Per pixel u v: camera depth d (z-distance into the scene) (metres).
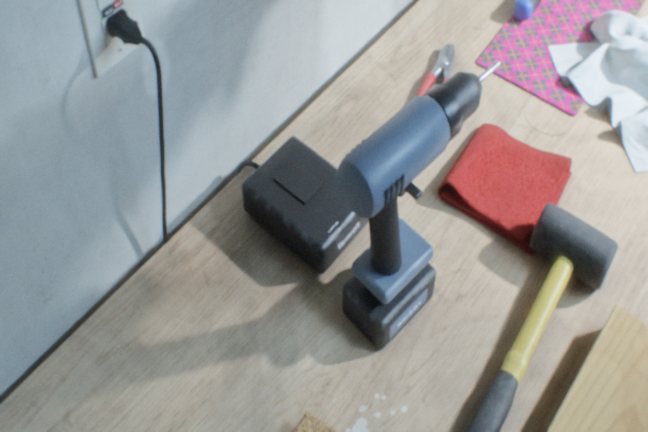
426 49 1.232
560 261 0.936
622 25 1.194
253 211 1.004
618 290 0.955
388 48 1.233
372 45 1.239
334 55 1.217
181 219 1.062
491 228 1.011
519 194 1.034
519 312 0.937
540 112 1.145
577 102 1.153
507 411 0.835
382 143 0.747
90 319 0.933
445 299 0.949
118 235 0.967
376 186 0.731
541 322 0.892
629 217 1.025
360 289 0.899
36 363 0.937
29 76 0.757
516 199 1.028
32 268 0.867
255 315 0.936
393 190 0.747
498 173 1.055
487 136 1.082
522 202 1.025
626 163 1.084
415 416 0.857
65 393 0.874
